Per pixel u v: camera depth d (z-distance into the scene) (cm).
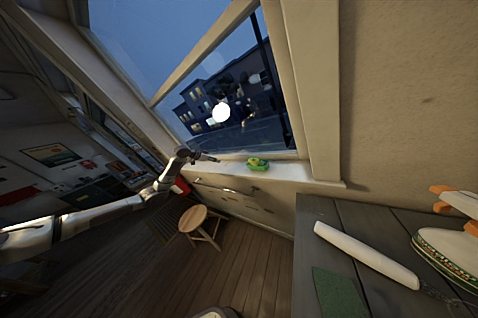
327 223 30.2
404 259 20.9
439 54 14.6
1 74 112.3
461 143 18.6
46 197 230.0
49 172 236.5
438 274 18.4
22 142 218.6
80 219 30.5
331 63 18.4
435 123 18.4
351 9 15.3
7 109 163.4
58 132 251.9
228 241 101.4
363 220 28.4
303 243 27.7
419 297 17.2
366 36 16.2
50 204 232.4
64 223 28.3
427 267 19.4
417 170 23.6
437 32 13.8
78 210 239.4
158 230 139.5
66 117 240.4
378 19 14.9
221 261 88.6
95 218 32.5
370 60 17.3
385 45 15.9
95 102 86.4
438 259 17.8
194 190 136.2
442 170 21.8
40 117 212.5
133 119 77.3
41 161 230.6
